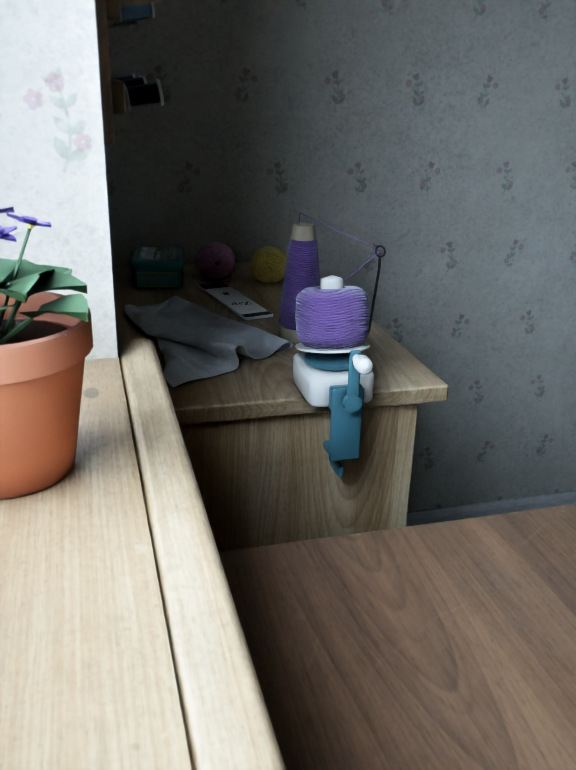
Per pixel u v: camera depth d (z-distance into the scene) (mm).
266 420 958
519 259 1800
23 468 422
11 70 539
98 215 592
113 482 450
